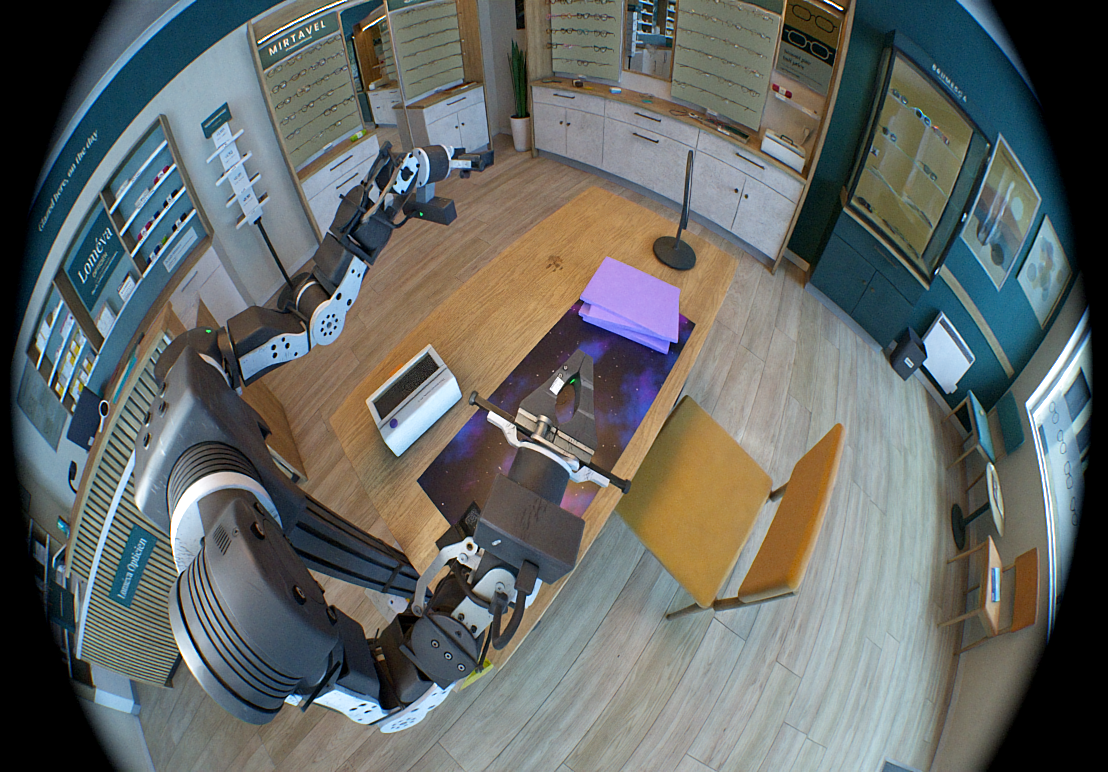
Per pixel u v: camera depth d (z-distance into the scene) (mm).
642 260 923
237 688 67
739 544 753
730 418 1480
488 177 2893
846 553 1034
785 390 1545
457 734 831
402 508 571
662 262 913
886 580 885
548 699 918
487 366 738
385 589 456
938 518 918
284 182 1892
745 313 1854
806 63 1141
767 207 1828
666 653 979
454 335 791
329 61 1594
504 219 2435
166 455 101
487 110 2924
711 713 819
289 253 2252
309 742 679
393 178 357
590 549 1216
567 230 1010
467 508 558
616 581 1144
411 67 2250
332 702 147
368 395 708
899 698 488
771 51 1273
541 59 2414
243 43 871
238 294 1671
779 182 1649
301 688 123
